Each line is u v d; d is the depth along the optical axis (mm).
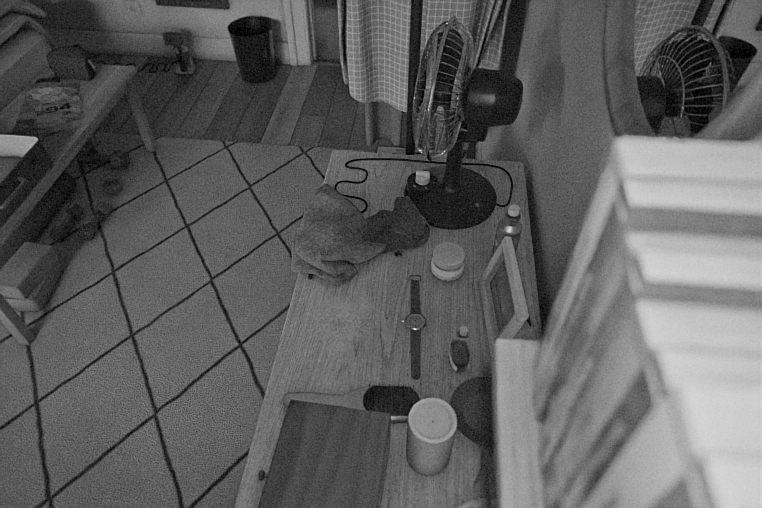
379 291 1082
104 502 1703
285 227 2517
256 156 2876
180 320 2164
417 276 1108
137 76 3429
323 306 1057
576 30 1019
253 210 2594
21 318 2174
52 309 2203
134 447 1819
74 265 2361
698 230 230
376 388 916
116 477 1754
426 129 993
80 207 2548
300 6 3258
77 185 2716
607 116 798
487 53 1689
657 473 182
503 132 1926
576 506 269
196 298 2237
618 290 230
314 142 2968
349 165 1351
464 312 1047
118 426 1869
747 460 151
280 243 2448
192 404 1921
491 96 1013
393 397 897
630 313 219
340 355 983
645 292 209
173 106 3202
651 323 204
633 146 247
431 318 1038
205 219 2552
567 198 984
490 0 1554
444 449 779
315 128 3056
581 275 288
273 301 2226
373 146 2943
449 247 1094
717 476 148
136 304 2218
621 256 236
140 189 2695
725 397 169
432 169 1310
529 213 1329
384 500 815
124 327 2143
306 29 3355
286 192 2681
